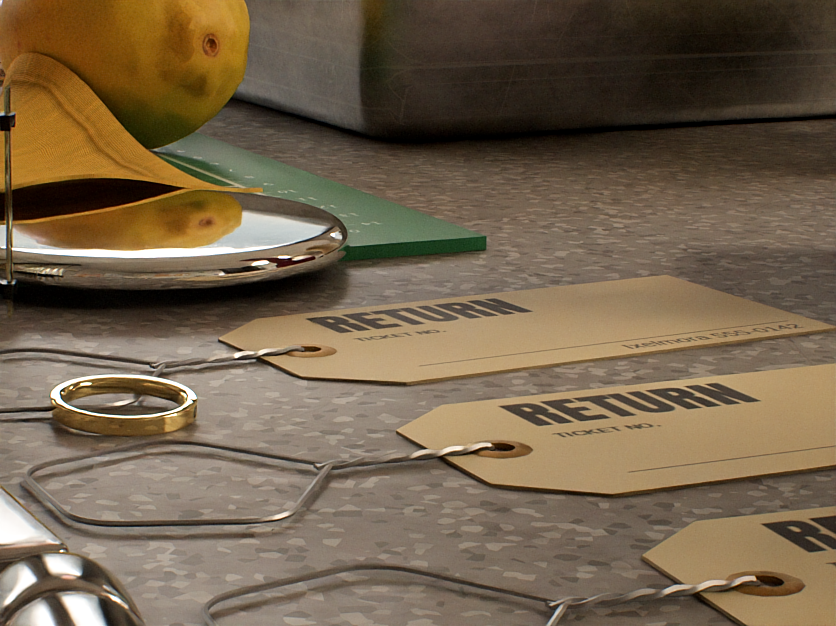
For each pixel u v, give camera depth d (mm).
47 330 392
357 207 493
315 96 618
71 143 521
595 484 311
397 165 565
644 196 530
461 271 445
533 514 299
